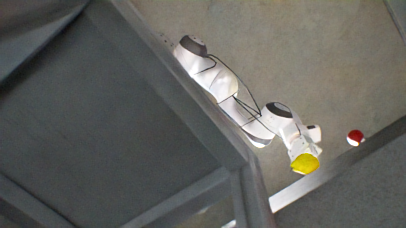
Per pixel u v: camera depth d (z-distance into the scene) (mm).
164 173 504
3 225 2485
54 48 395
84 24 381
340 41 2309
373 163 508
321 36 2287
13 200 486
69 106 438
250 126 1136
